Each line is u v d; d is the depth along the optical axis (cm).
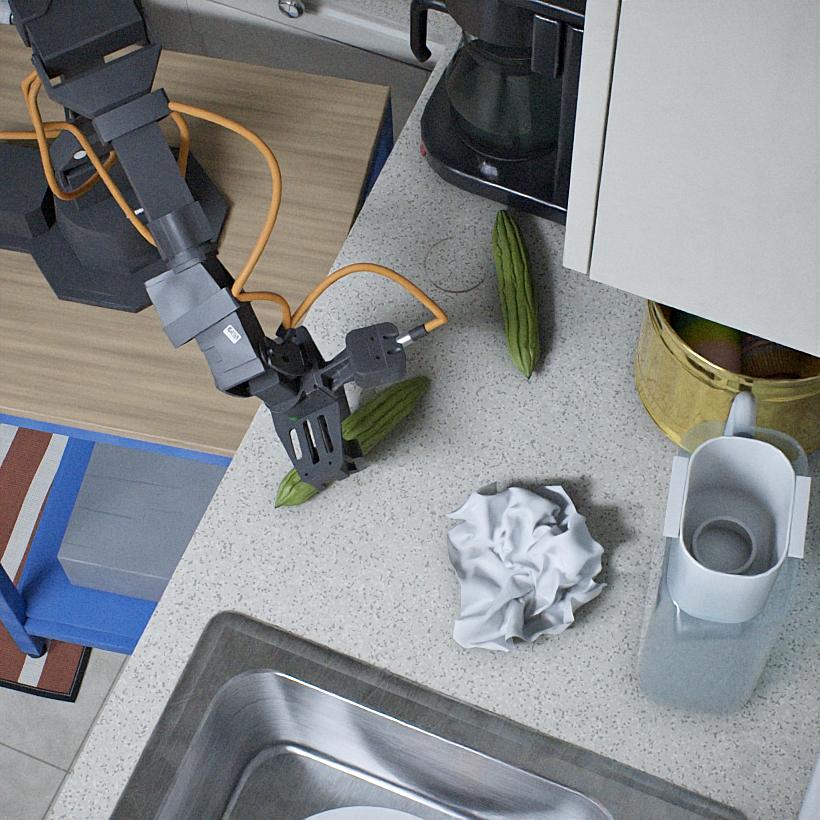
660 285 116.3
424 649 161.2
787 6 89.5
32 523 267.2
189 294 148.9
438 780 166.9
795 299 111.4
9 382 180.7
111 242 180.3
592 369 174.0
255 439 171.4
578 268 118.9
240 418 178.1
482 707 158.6
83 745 251.7
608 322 176.3
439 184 184.4
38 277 186.3
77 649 257.8
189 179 190.4
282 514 167.7
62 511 251.5
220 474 242.3
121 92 147.1
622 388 172.9
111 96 146.9
